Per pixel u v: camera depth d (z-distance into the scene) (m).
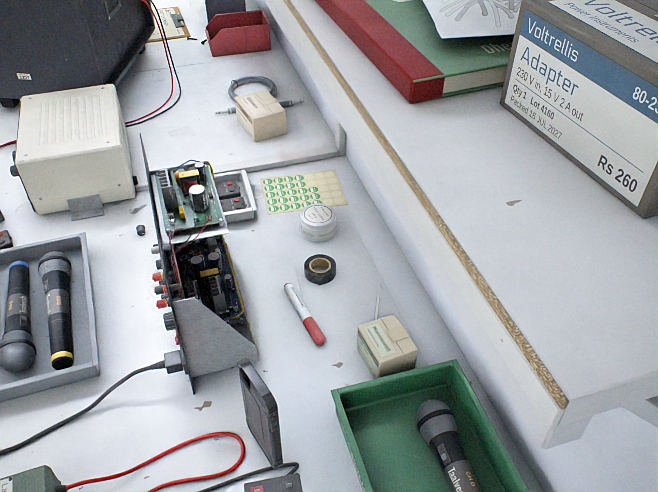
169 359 0.884
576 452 0.703
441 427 0.807
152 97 1.533
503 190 0.313
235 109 1.470
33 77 1.392
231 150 1.364
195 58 1.689
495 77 0.388
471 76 0.381
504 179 0.320
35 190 1.145
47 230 1.166
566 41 0.310
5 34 1.325
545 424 0.250
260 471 0.810
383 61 0.395
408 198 0.328
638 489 0.608
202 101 1.519
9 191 1.253
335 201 1.232
